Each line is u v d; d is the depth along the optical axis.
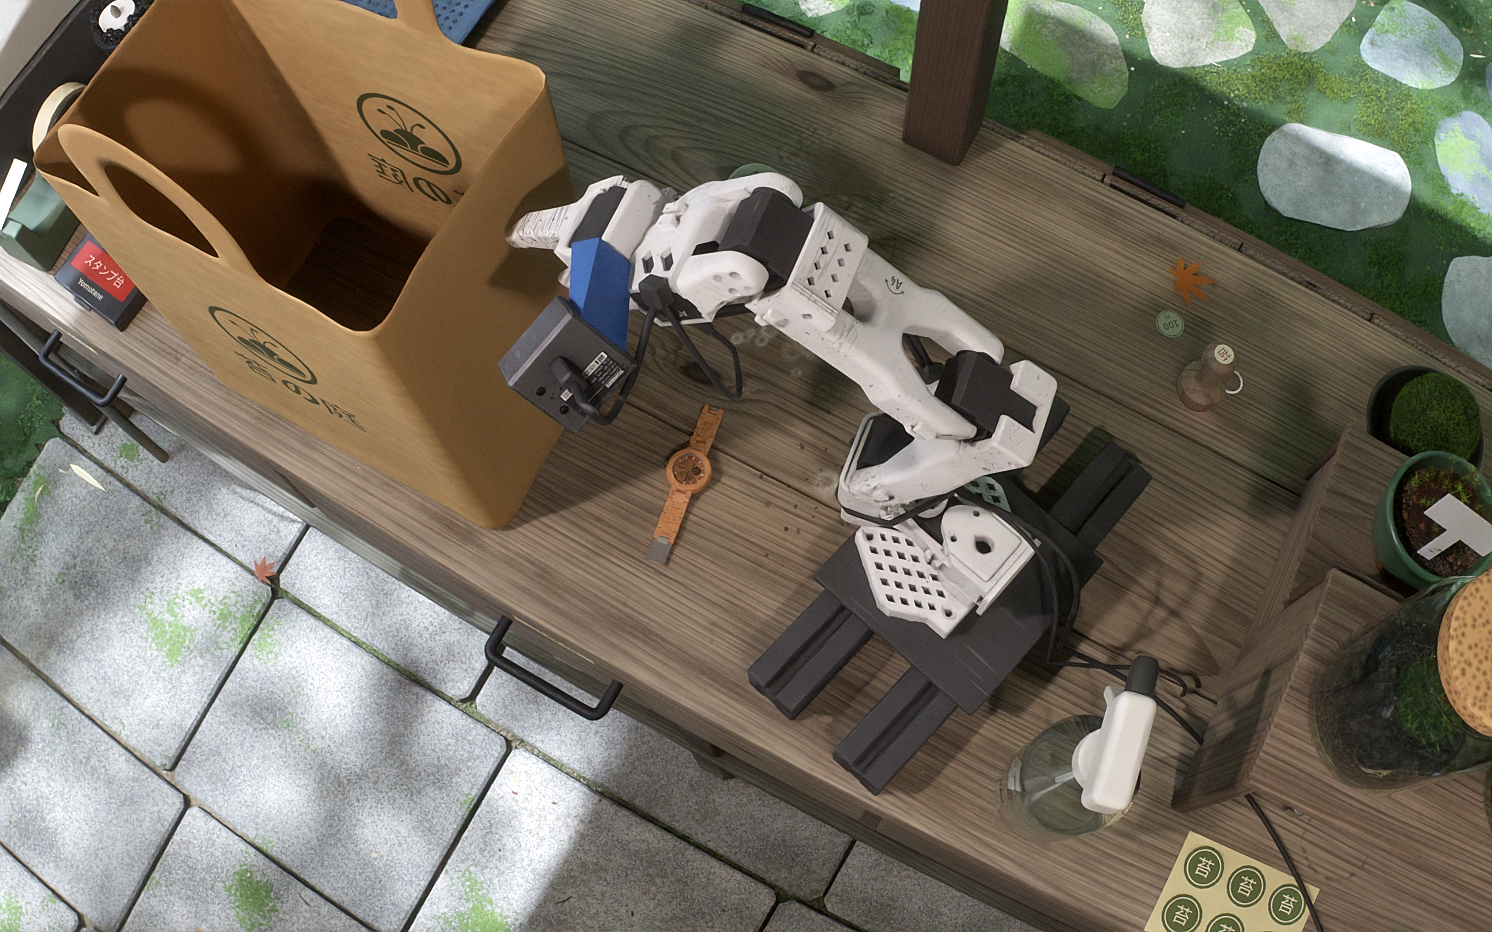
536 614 0.874
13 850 1.598
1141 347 0.938
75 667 1.703
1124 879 0.799
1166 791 0.820
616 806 1.635
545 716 1.680
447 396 0.704
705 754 1.415
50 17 0.953
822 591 0.836
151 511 1.792
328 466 0.915
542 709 1.683
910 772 0.830
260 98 0.835
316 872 1.601
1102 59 2.052
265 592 1.745
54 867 1.591
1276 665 0.736
